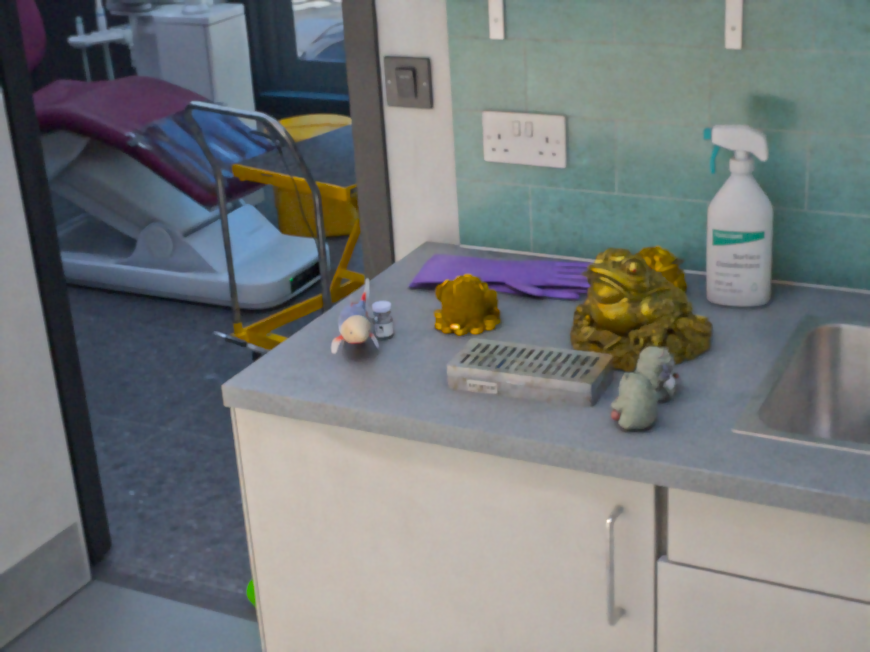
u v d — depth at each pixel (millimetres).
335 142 4142
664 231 2216
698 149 2139
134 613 3067
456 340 2031
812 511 1593
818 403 2029
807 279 2138
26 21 5254
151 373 4244
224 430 3861
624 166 2206
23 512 2964
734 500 1658
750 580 1692
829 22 1979
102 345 4468
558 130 2224
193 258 4739
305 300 4721
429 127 2348
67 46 6066
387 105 2358
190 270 4765
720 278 2069
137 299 4825
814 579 1649
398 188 2422
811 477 1608
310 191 3815
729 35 2045
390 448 1868
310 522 1987
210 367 4259
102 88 4968
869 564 1608
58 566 3082
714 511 1676
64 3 5984
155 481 3615
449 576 1906
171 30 5086
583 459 1709
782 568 1663
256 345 4115
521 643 1893
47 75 6181
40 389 2957
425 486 1865
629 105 2163
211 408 3994
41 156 2943
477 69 2258
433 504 1871
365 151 2411
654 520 1722
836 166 2052
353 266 4997
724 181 2140
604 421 1768
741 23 2031
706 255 2199
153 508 3487
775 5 2005
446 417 1805
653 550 1738
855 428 2036
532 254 2338
